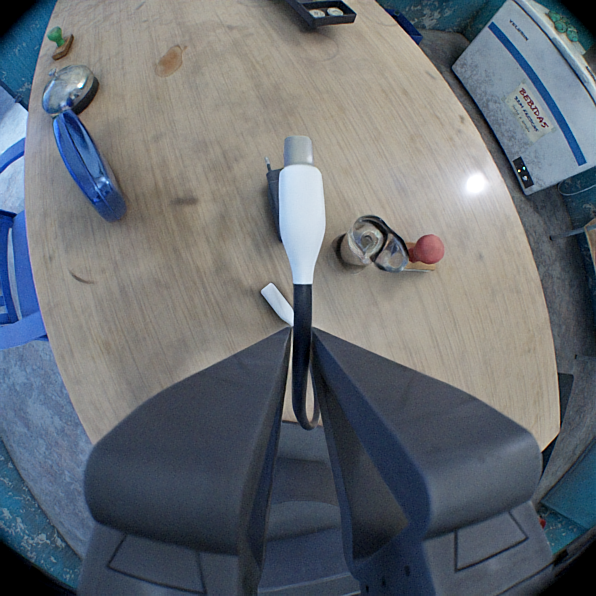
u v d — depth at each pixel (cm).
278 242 28.8
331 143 30.1
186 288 27.5
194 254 27.8
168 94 28.4
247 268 28.3
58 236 26.0
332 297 29.1
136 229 27.3
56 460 99.7
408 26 119.8
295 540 18.7
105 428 25.5
